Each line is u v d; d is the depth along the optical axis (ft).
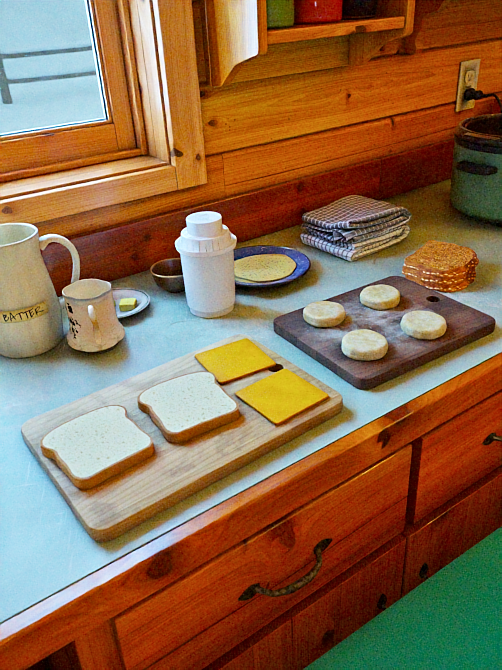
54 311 3.004
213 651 2.393
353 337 2.797
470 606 2.212
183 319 3.278
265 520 2.187
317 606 2.731
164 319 3.289
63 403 2.661
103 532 1.957
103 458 2.172
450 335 2.881
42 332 2.969
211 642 2.363
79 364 2.932
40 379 2.835
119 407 2.431
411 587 3.225
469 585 2.286
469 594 2.254
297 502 2.259
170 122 3.575
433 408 2.567
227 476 2.217
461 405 2.695
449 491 3.057
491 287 3.433
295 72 3.940
